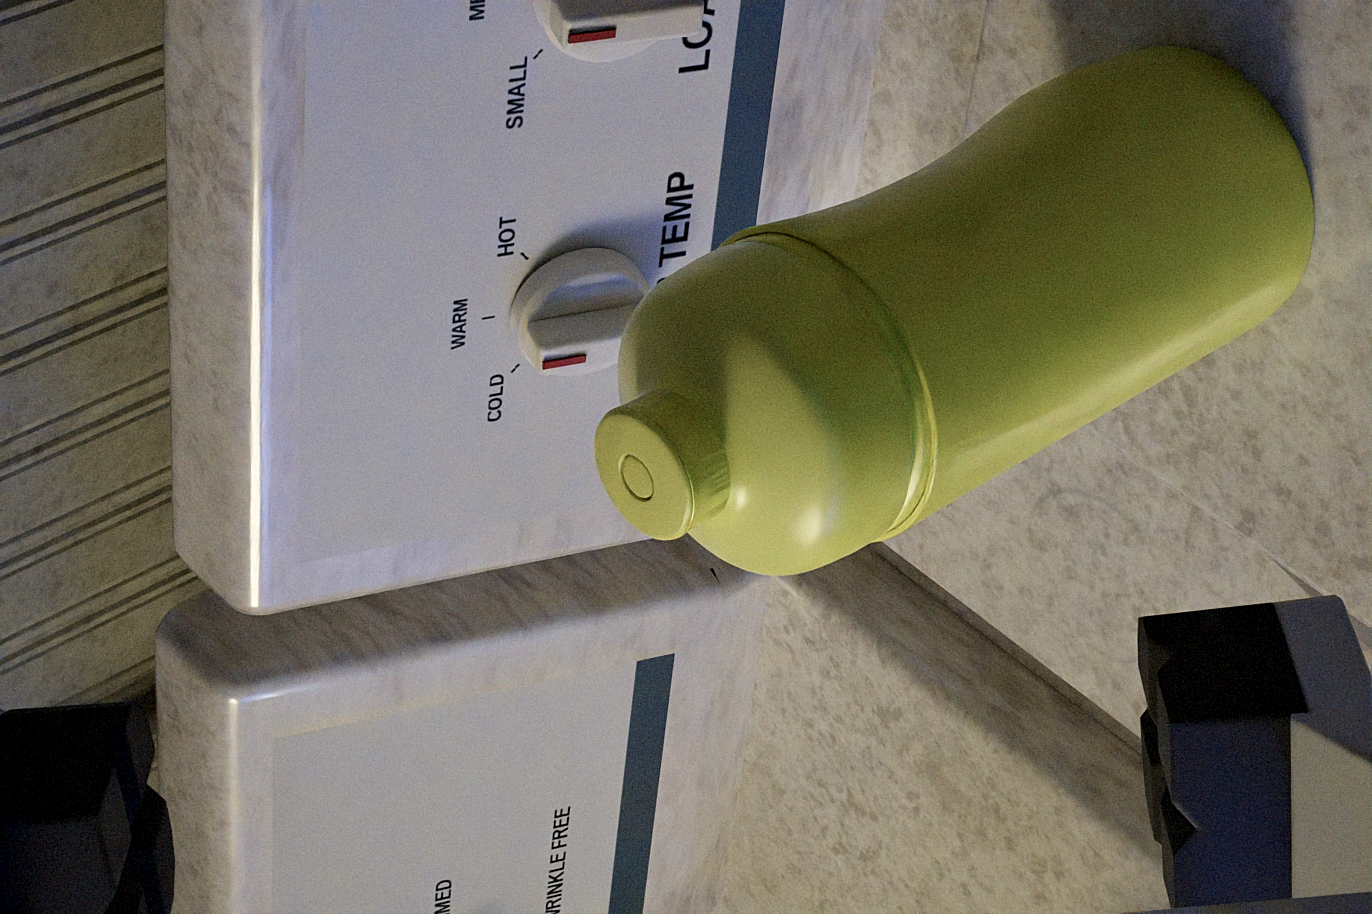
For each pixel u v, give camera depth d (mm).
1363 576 738
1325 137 694
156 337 958
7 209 884
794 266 626
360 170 749
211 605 883
